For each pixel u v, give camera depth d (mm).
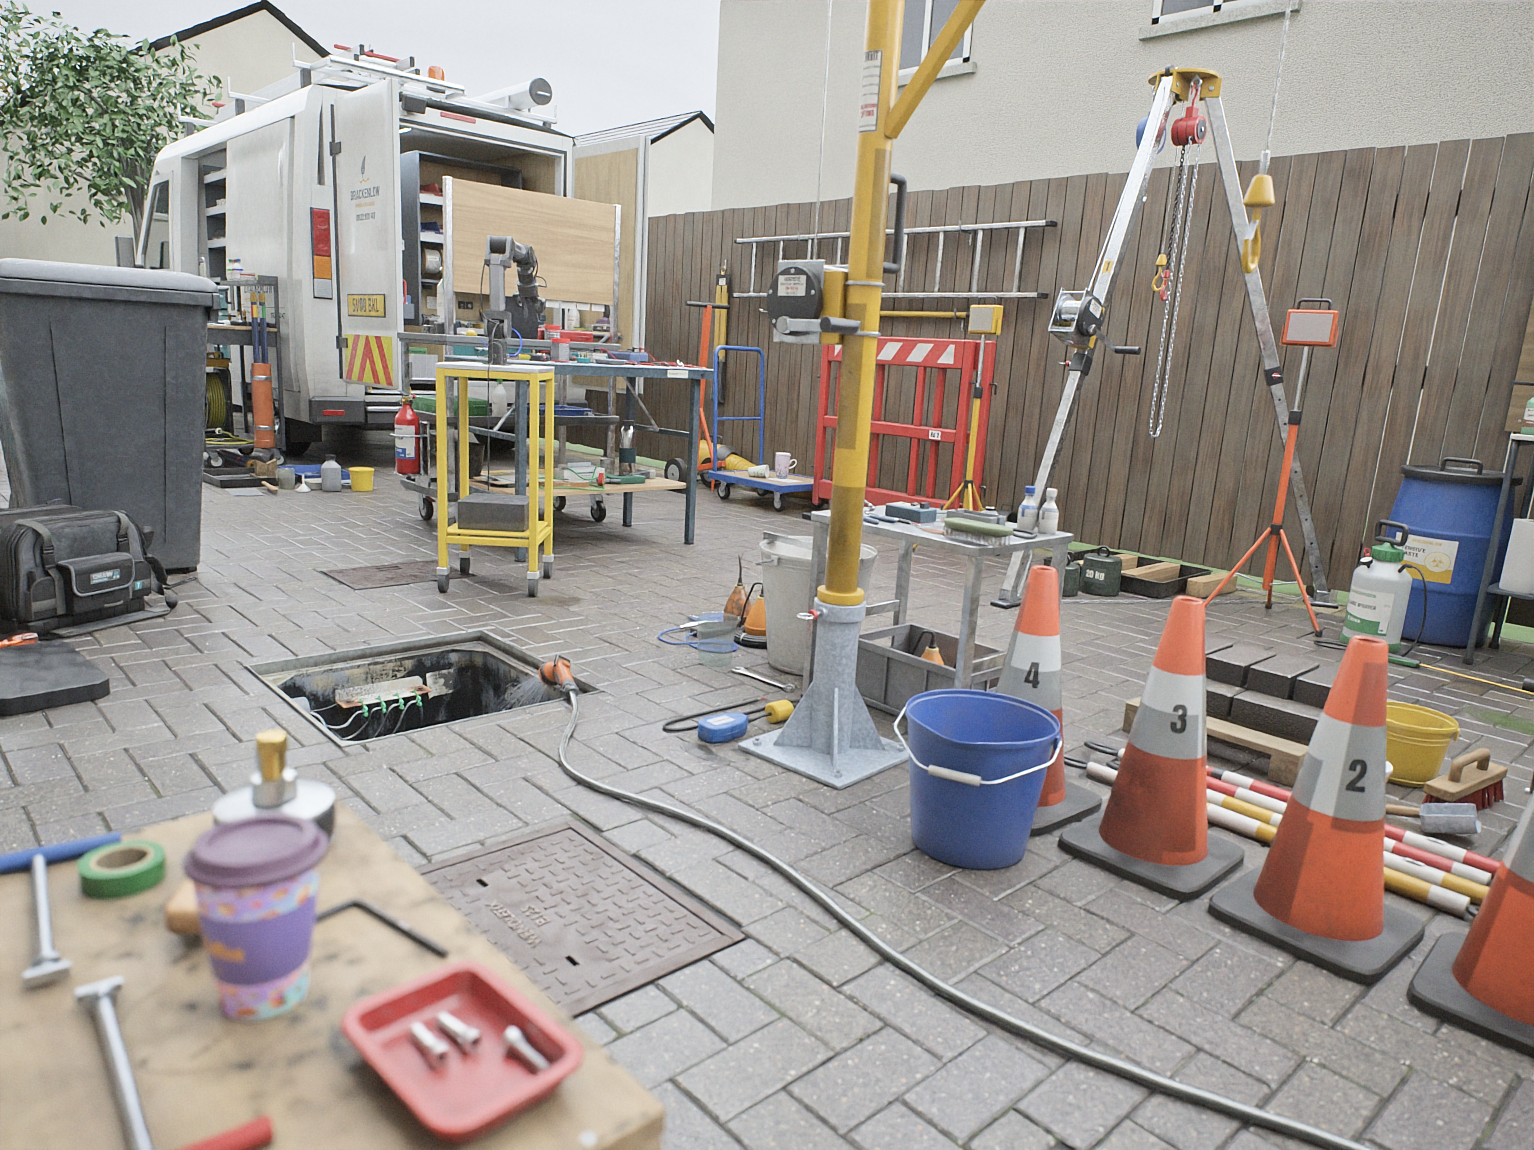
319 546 4215
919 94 1967
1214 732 2409
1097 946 1619
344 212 5904
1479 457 3808
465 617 3284
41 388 3204
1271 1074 1341
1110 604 3991
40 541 2799
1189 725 1822
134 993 680
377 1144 566
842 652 2242
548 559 3856
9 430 3277
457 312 7511
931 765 1783
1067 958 1579
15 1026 642
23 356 3152
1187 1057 1369
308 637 2981
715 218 6831
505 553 4284
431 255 7101
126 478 3428
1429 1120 1274
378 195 5546
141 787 1971
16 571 2758
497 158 7793
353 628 3081
